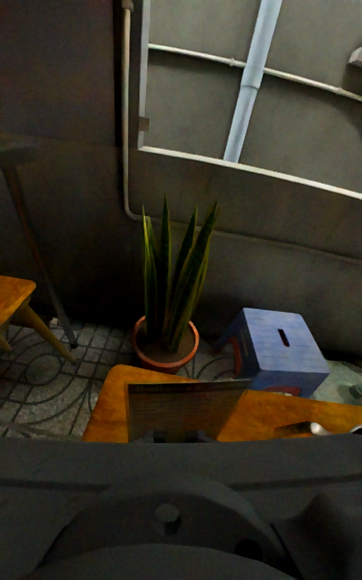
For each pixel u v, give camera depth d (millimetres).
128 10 338
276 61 933
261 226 616
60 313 678
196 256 401
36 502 54
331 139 1122
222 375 837
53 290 610
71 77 418
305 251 642
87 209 627
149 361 631
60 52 390
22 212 440
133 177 556
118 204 609
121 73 402
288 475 64
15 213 651
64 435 591
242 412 278
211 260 712
